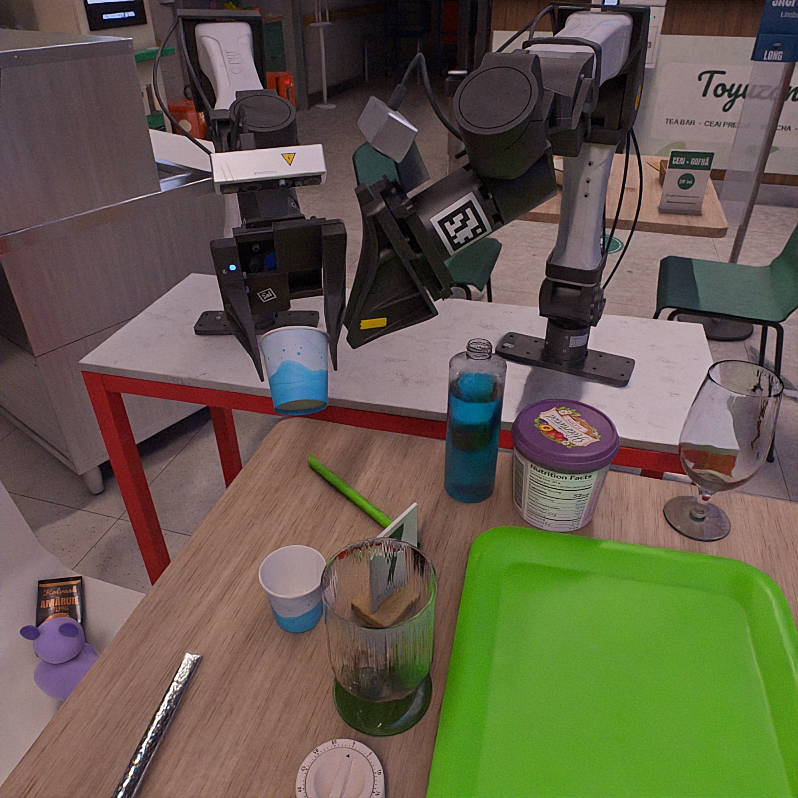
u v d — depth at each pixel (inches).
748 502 29.76
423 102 282.43
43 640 31.82
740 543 27.66
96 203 60.40
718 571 25.48
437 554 27.33
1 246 55.09
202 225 70.45
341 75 305.14
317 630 24.25
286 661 23.16
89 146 58.04
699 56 148.71
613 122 27.82
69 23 124.59
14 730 32.80
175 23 28.69
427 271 20.51
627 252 134.04
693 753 20.12
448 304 44.89
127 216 63.16
